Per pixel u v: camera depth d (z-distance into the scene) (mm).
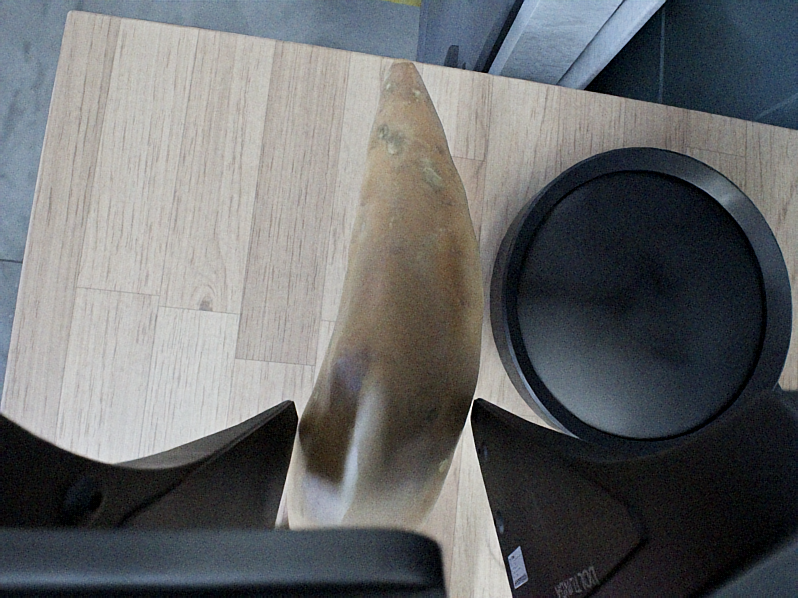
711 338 243
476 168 251
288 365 232
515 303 231
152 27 236
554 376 232
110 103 231
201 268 231
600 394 234
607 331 237
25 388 217
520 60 350
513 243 227
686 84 459
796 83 333
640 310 240
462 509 238
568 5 289
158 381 225
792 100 338
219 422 227
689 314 243
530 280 234
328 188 241
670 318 241
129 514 57
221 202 234
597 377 234
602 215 241
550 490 84
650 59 527
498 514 118
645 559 56
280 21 1140
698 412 240
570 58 342
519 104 256
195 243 231
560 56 341
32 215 223
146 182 230
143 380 224
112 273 225
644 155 240
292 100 242
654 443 235
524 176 254
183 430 224
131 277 226
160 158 232
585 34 315
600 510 66
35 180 1048
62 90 228
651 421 236
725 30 411
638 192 244
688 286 244
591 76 330
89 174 227
